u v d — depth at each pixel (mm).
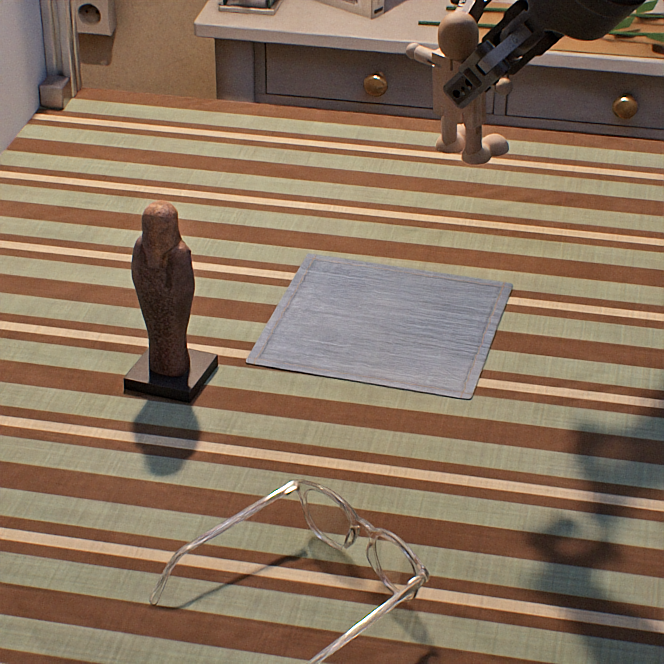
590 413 1382
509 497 1290
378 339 1470
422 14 2346
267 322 1495
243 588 1204
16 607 1187
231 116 1841
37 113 1846
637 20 2324
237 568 1221
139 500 1286
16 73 1780
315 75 2369
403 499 1288
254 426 1366
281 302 1520
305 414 1380
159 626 1171
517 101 2328
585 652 1150
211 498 1289
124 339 1472
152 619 1177
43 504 1282
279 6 2369
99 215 1656
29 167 1740
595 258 1589
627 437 1354
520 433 1359
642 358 1449
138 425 1367
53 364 1440
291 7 2366
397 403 1393
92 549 1239
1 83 1742
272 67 2376
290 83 2383
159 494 1292
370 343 1465
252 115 1843
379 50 2287
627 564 1226
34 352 1455
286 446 1344
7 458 1330
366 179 1720
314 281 1551
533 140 1794
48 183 1711
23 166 1742
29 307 1515
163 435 1355
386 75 2347
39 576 1214
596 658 1145
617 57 2226
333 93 2378
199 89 2955
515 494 1293
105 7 2861
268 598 1195
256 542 1246
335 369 1432
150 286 1358
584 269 1572
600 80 2286
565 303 1523
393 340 1469
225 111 1851
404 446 1344
